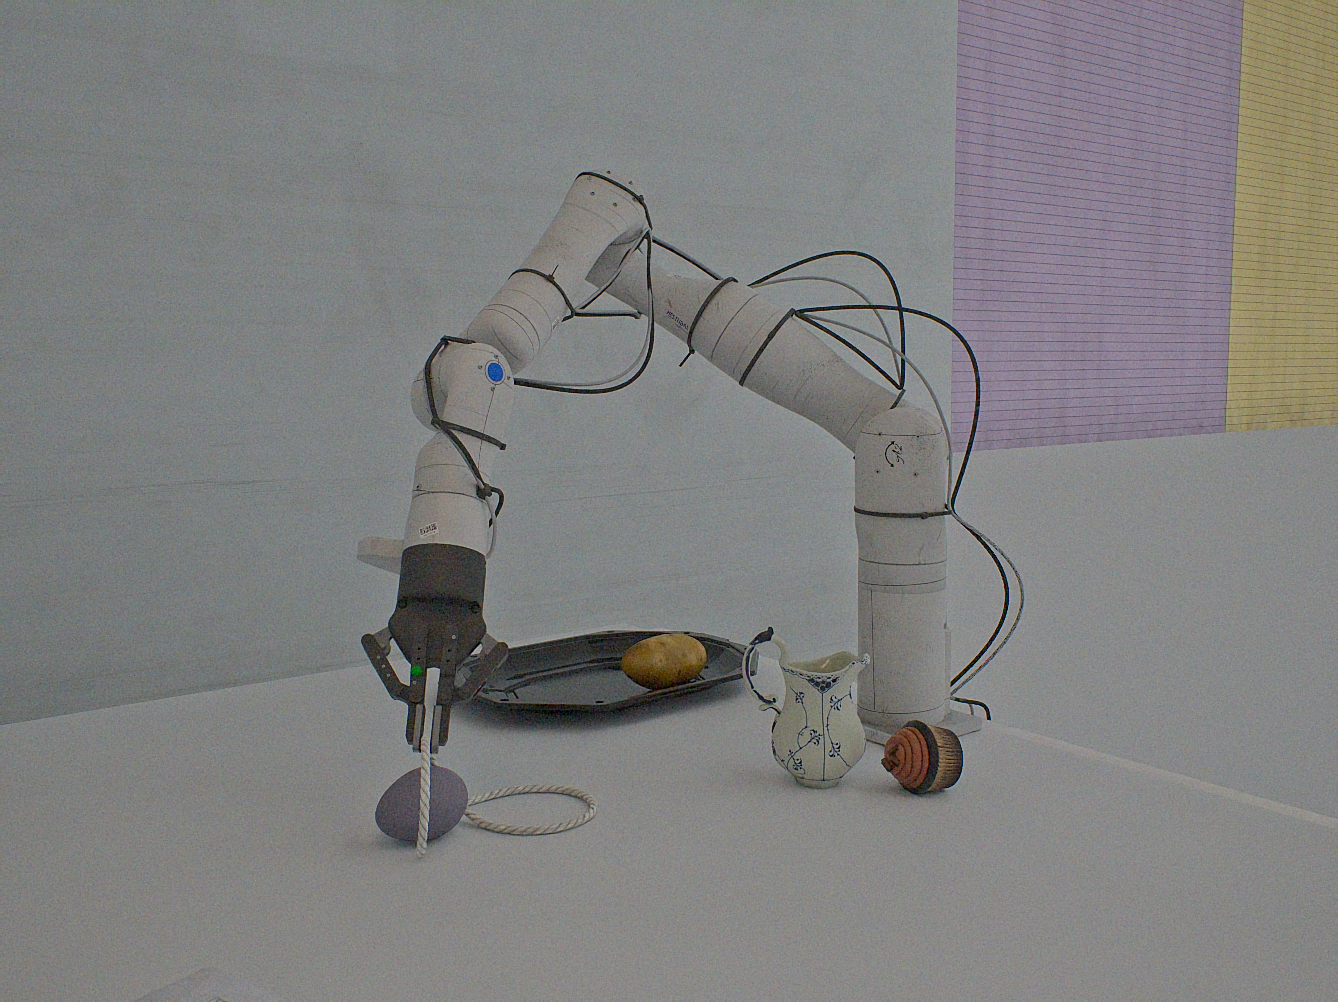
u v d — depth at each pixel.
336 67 2.032
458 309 2.202
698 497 2.568
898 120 2.823
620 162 2.381
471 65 2.176
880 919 0.845
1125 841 0.979
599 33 2.328
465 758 1.201
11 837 1.008
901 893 0.886
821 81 2.672
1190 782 1.123
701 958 0.792
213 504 1.974
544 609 2.365
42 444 1.818
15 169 1.766
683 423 2.528
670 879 0.914
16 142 1.764
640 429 2.464
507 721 1.325
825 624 2.823
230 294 1.961
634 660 1.389
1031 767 1.159
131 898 0.889
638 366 2.448
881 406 1.289
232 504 1.992
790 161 2.639
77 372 1.838
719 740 1.252
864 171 2.773
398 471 2.160
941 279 2.957
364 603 2.143
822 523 2.790
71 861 0.957
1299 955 0.789
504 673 1.497
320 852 0.971
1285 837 0.984
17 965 0.790
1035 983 0.756
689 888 0.898
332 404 2.078
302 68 1.999
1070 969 0.773
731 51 2.519
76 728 1.314
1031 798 1.077
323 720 1.335
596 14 2.320
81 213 1.822
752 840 0.987
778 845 0.977
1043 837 0.988
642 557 2.495
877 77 2.772
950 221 2.958
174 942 0.820
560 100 2.290
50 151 1.791
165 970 0.782
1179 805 1.057
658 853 0.963
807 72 2.646
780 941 0.814
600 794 1.097
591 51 2.321
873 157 2.786
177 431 1.931
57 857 0.966
